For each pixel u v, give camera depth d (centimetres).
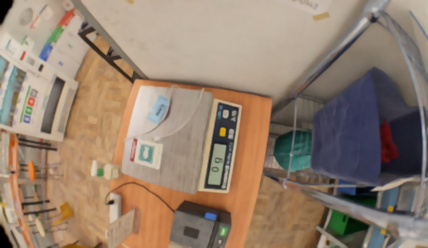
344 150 26.4
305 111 69.1
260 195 135.4
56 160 145.1
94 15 23.8
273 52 35.2
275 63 39.7
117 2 21.5
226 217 45.3
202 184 47.8
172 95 51.1
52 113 130.1
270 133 140.8
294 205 131.3
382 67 22.6
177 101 50.6
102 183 139.3
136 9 24.8
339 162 27.5
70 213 124.1
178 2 23.6
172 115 49.6
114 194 51.0
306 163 69.6
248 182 54.0
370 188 101.6
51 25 94.1
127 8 24.0
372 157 17.4
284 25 25.4
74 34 137.5
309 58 33.0
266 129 58.0
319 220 125.2
